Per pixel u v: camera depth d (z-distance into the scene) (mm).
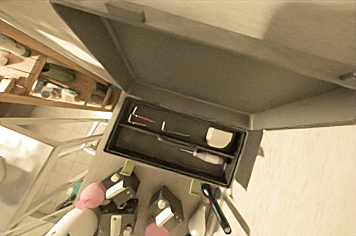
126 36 153
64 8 101
